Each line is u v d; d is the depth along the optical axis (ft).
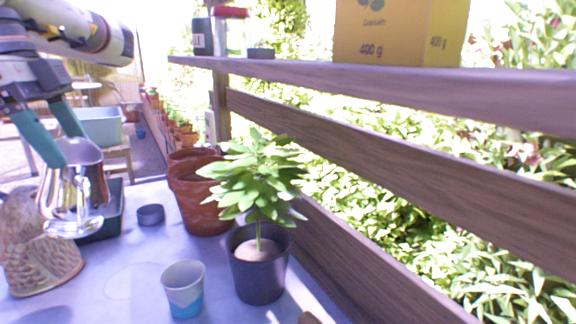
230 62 1.257
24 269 1.571
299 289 1.693
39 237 1.576
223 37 2.369
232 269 1.536
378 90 0.562
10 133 14.823
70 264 1.725
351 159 1.447
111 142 7.232
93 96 19.424
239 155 1.451
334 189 4.435
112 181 2.681
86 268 1.817
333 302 1.608
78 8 1.537
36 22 1.275
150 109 14.348
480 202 0.931
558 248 0.778
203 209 2.023
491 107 0.395
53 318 1.482
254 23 6.943
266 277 1.484
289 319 1.497
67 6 1.458
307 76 0.764
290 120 1.918
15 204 1.517
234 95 2.785
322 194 5.351
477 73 0.438
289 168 1.452
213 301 1.594
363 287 1.520
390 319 1.380
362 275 1.512
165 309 1.537
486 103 0.399
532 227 0.820
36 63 1.159
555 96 0.337
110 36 1.772
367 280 1.483
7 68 1.049
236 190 1.389
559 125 0.338
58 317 1.487
